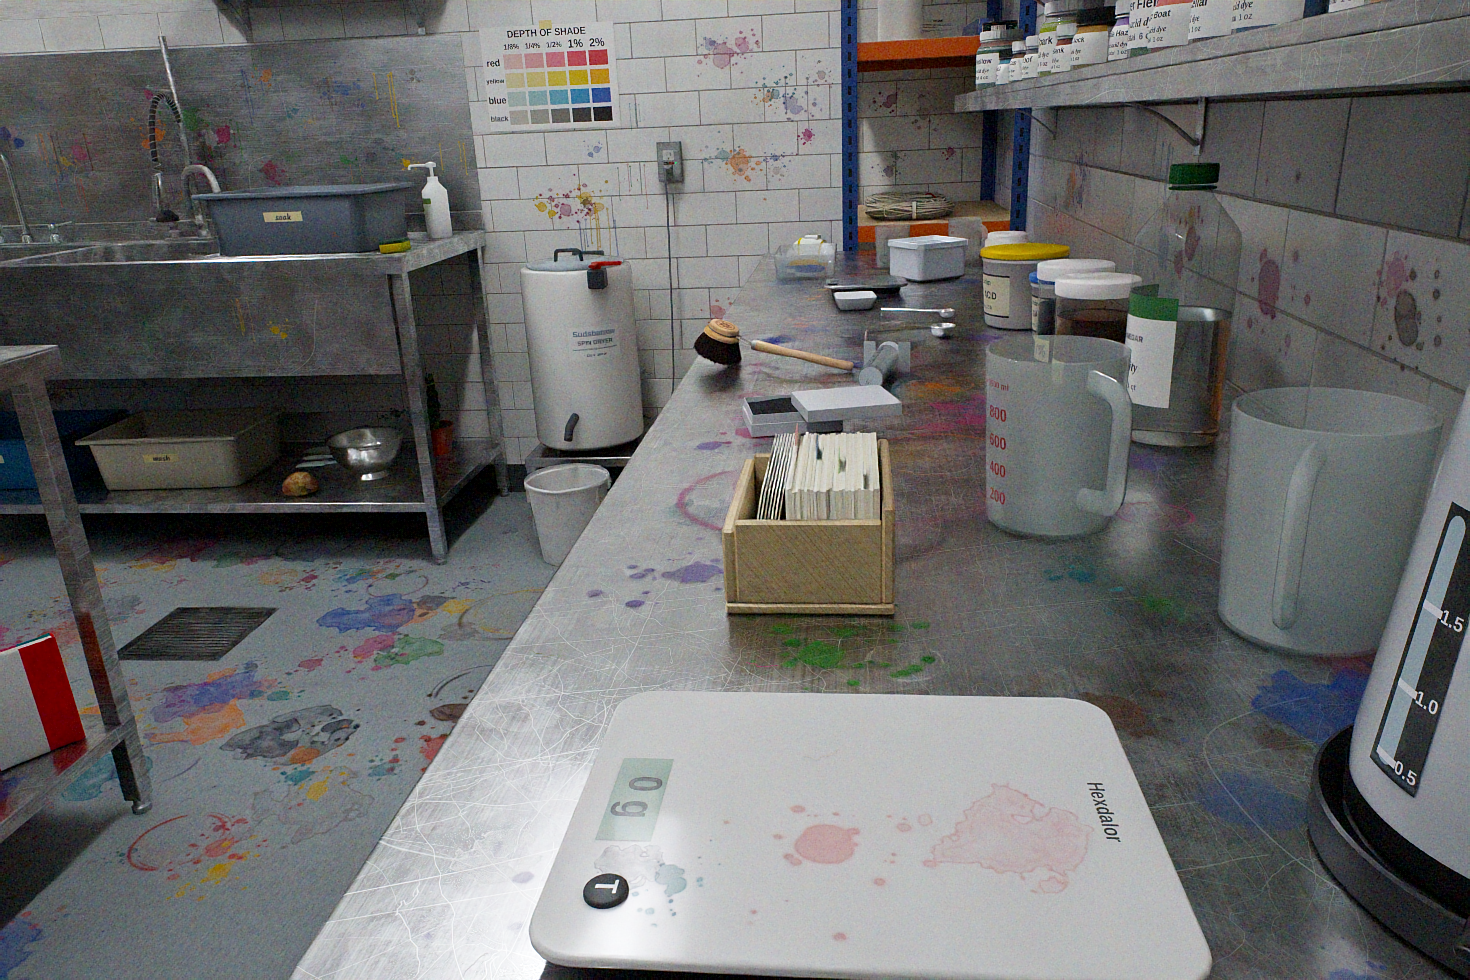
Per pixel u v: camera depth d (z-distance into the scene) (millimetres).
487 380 3539
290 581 3053
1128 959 371
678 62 3195
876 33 3110
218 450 3215
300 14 3267
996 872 415
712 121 3241
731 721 527
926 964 372
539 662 637
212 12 3294
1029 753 491
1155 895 400
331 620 2792
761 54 3163
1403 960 392
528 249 3434
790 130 3225
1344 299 913
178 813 2016
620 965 382
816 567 669
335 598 2925
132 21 3329
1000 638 640
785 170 3266
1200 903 423
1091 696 573
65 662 2633
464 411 3646
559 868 428
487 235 3433
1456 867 388
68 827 1992
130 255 3481
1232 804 481
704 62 3187
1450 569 386
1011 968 369
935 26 2784
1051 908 395
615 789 477
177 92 3343
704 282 3408
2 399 3820
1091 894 402
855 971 372
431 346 3580
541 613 702
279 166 3427
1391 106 835
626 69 3218
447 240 3125
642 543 812
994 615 670
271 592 2984
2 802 1734
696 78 3204
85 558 1863
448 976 403
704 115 3237
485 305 3463
